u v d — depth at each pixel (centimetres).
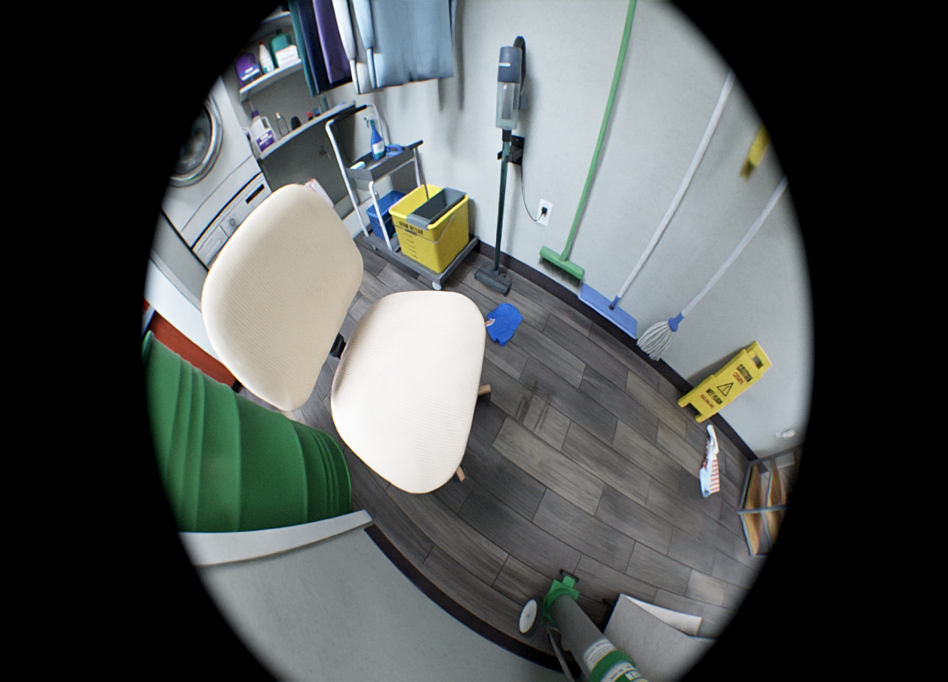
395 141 104.5
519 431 86.9
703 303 56.1
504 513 71.7
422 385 42.2
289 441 47.8
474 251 138.8
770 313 27.7
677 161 36.8
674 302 68.4
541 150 68.9
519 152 71.0
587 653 22.5
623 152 49.1
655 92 27.9
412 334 47.6
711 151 25.2
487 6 32.2
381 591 38.4
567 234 89.4
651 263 67.7
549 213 87.6
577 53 34.1
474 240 121.4
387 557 54.6
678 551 50.9
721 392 61.0
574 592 51.7
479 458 81.9
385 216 114.7
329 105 95.2
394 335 47.5
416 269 113.9
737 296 40.3
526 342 106.7
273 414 48.7
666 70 20.6
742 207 24.8
